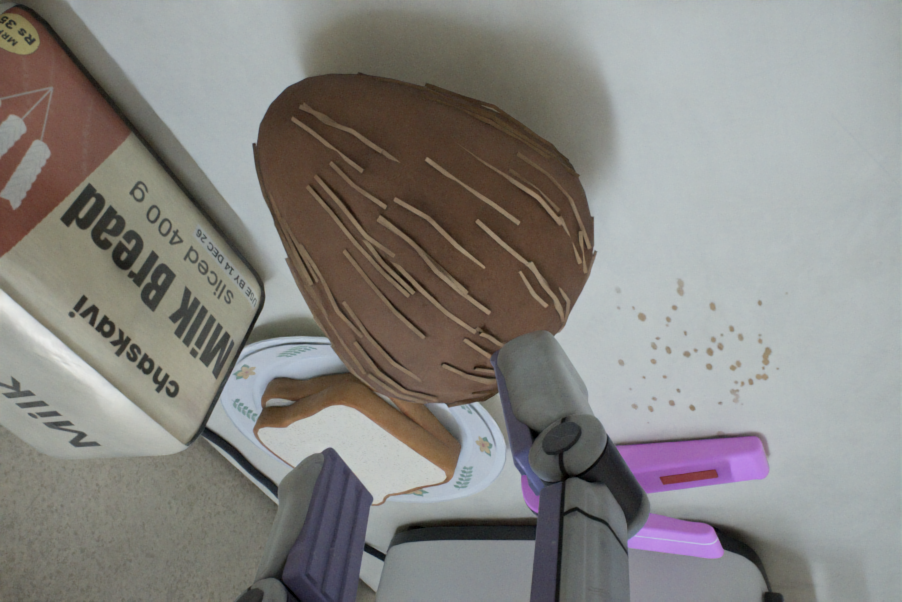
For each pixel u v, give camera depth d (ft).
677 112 0.811
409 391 0.744
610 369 1.177
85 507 1.426
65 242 0.845
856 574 1.526
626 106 0.819
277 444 1.395
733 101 0.786
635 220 0.939
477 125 0.716
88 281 0.866
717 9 0.716
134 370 0.914
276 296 1.217
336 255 0.694
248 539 1.826
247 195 1.052
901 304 0.947
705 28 0.733
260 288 1.184
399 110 0.698
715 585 1.393
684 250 0.959
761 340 1.052
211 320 1.038
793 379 1.103
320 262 0.709
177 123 0.977
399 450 1.296
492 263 0.677
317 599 0.394
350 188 0.676
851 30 0.702
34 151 0.825
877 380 1.065
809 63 0.736
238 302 1.095
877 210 0.849
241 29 0.847
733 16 0.718
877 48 0.709
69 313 0.844
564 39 0.775
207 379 1.019
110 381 0.895
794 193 0.857
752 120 0.798
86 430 0.971
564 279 0.736
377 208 0.670
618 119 0.834
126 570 1.492
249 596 0.382
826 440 1.199
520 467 0.368
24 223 0.803
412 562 1.688
